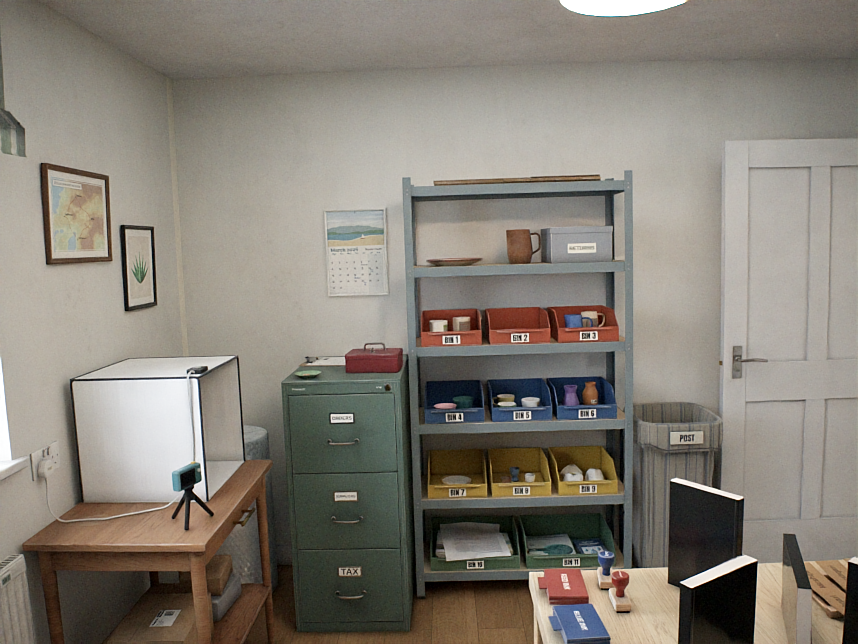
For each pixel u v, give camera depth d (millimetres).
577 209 3214
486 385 3313
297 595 2778
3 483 1881
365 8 2341
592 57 3059
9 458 1922
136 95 2813
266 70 3105
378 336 3302
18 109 1997
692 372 3280
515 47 2874
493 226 3232
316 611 2781
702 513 1244
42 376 2096
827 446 3118
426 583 3186
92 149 2442
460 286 3266
